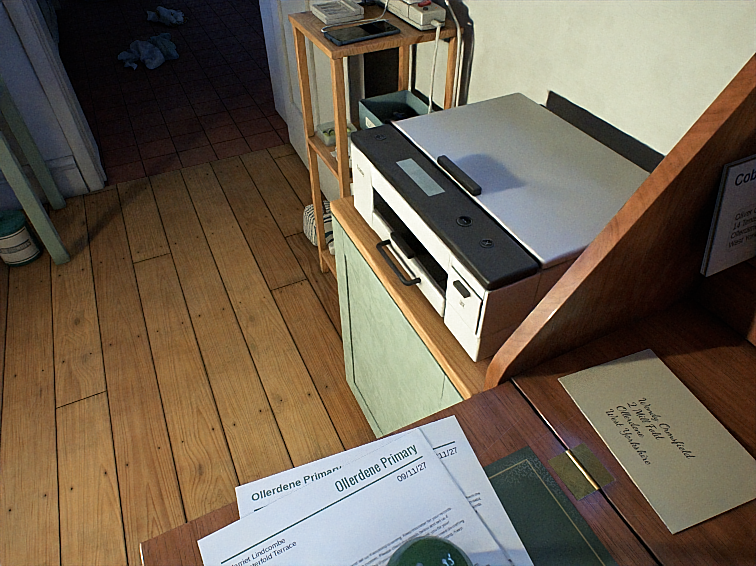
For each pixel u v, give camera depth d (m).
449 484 0.454
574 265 0.488
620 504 0.441
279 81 2.399
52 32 2.844
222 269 1.769
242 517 0.437
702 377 0.533
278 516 0.436
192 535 0.427
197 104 2.692
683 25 0.720
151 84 2.881
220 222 1.960
